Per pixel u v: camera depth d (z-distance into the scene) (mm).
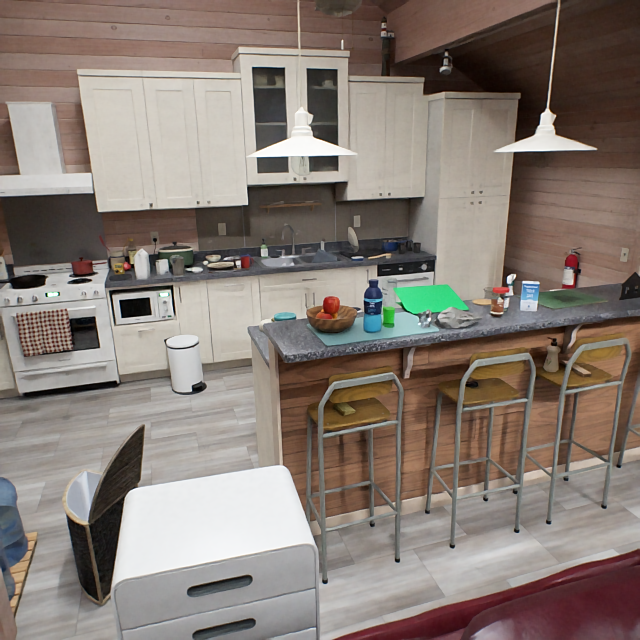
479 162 4823
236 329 4614
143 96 4083
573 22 3606
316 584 1409
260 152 1901
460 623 1184
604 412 3031
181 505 1512
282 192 4968
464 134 4705
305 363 2355
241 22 4451
